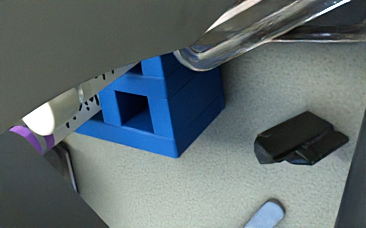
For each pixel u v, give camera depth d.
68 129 0.248
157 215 0.345
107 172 0.362
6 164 0.135
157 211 0.343
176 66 0.238
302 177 0.265
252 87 0.266
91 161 0.369
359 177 0.124
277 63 0.252
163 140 0.243
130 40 0.068
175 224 0.337
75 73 0.061
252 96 0.267
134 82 0.242
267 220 0.284
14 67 0.054
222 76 0.275
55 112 0.194
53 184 0.137
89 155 0.368
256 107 0.268
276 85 0.257
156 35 0.073
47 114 0.195
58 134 0.243
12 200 0.119
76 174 0.385
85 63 0.062
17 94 0.056
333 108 0.242
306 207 0.270
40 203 0.124
